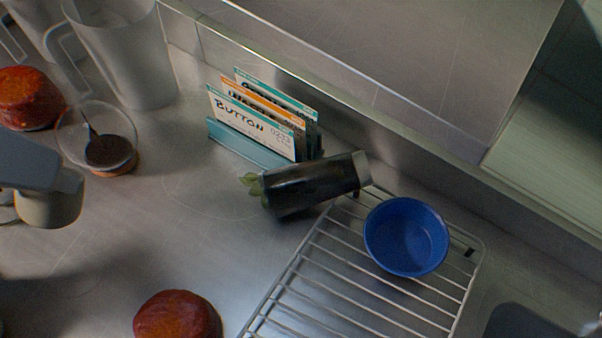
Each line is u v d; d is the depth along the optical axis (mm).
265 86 560
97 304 462
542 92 490
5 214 466
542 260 718
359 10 262
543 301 680
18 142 266
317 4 252
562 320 674
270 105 549
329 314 554
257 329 515
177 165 575
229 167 601
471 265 665
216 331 475
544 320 670
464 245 678
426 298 613
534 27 324
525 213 656
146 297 485
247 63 629
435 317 604
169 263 513
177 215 543
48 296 446
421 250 609
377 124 625
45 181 287
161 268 506
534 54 306
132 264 496
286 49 243
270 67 615
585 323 688
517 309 676
